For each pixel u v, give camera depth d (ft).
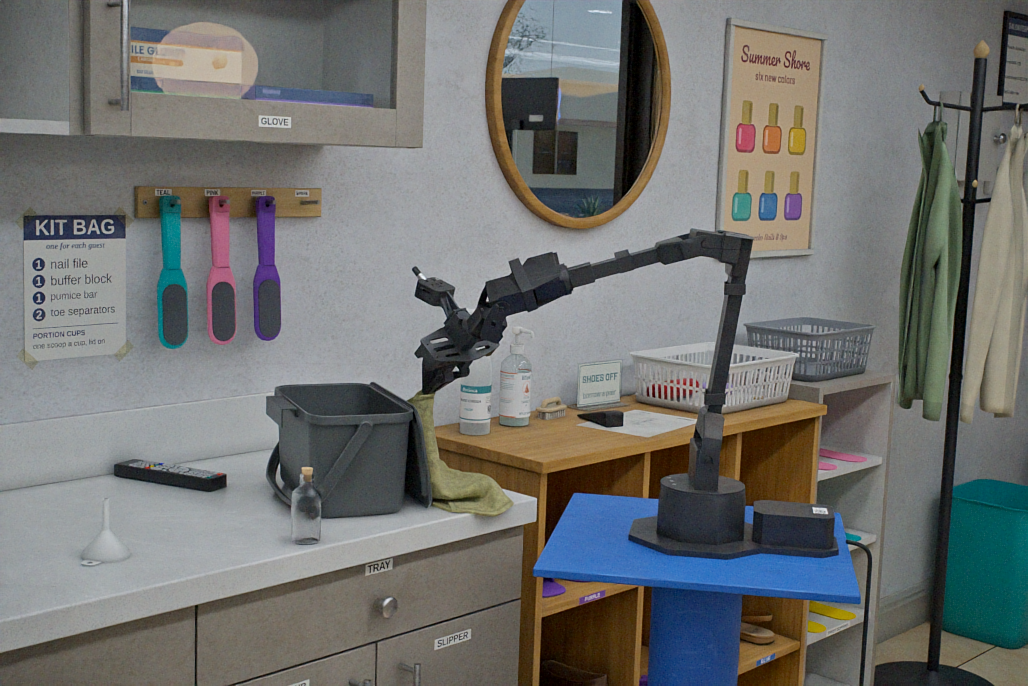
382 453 6.473
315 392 7.183
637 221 10.166
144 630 5.479
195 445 7.507
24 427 6.767
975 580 13.767
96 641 5.327
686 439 8.887
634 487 8.747
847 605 11.607
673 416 9.444
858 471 11.472
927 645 13.657
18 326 6.742
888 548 13.664
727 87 10.703
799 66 11.453
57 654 5.211
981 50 11.674
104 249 7.024
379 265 8.390
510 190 9.147
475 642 6.904
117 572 5.532
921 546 14.189
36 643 5.050
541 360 9.571
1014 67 14.417
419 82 7.321
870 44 12.285
